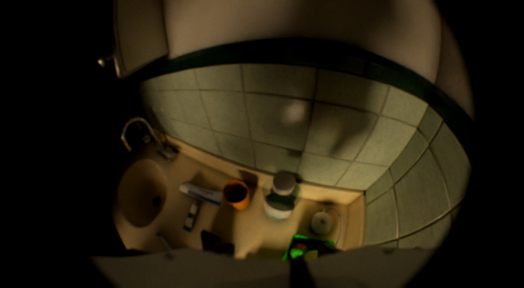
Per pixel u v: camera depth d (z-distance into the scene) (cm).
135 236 17.3
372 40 8.7
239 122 25.2
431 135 5.9
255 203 33.8
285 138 23.1
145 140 55.2
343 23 9.4
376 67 9.6
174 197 34.1
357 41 9.9
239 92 20.9
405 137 11.8
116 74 12.8
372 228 13.2
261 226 27.9
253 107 21.6
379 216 13.2
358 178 21.8
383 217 11.8
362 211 19.3
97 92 50.7
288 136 22.5
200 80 22.3
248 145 28.7
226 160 36.8
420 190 5.7
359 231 16.0
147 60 17.0
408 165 10.4
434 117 5.3
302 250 17.7
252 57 15.7
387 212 11.5
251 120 23.6
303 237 21.1
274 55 14.5
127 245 12.3
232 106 23.3
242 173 36.9
